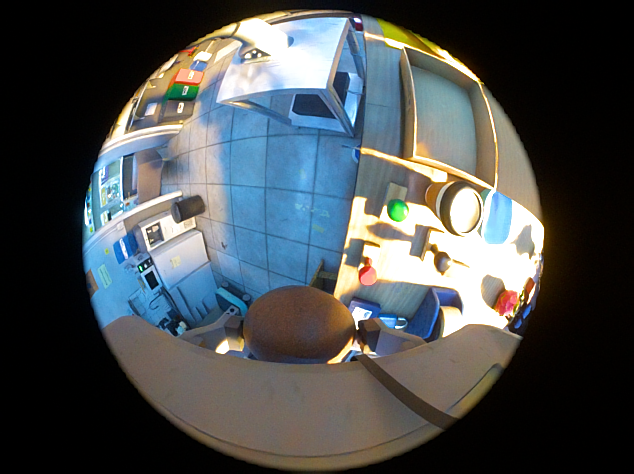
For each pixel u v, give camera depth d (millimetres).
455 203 121
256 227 1534
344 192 1123
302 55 246
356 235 287
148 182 1272
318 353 65
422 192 216
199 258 1908
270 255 1619
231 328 74
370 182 241
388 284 304
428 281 269
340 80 594
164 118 874
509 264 161
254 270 1814
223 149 1299
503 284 181
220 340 69
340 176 1085
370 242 283
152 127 859
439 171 190
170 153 1620
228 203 1543
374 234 274
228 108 1088
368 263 261
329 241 1326
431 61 63
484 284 213
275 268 1672
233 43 574
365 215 267
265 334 65
